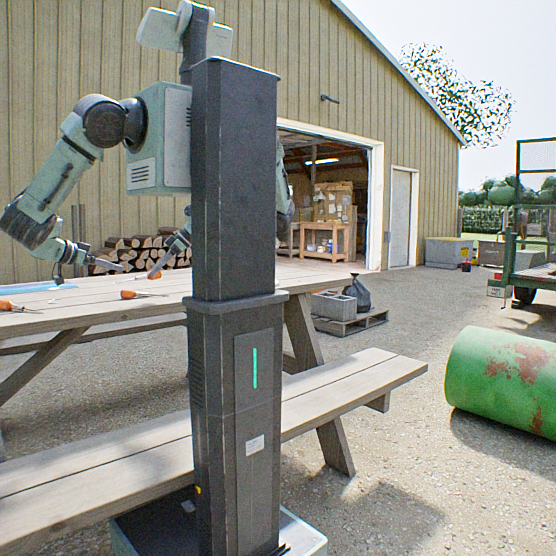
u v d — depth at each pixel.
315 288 1.726
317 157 13.150
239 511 0.772
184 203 4.910
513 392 1.705
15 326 0.990
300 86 5.917
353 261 9.219
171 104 0.715
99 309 1.179
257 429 0.781
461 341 1.982
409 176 8.409
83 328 1.417
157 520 0.972
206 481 0.750
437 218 9.096
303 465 1.618
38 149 3.747
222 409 0.718
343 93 6.557
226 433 0.730
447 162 9.194
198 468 0.767
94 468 0.883
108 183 4.265
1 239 3.627
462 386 1.901
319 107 6.213
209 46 0.870
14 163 3.619
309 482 1.505
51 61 3.698
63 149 0.686
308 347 1.664
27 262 3.811
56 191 0.706
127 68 4.217
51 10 3.620
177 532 0.934
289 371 1.828
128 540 0.898
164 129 0.713
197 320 0.712
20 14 3.456
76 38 3.816
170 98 0.712
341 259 9.377
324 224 9.007
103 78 4.059
